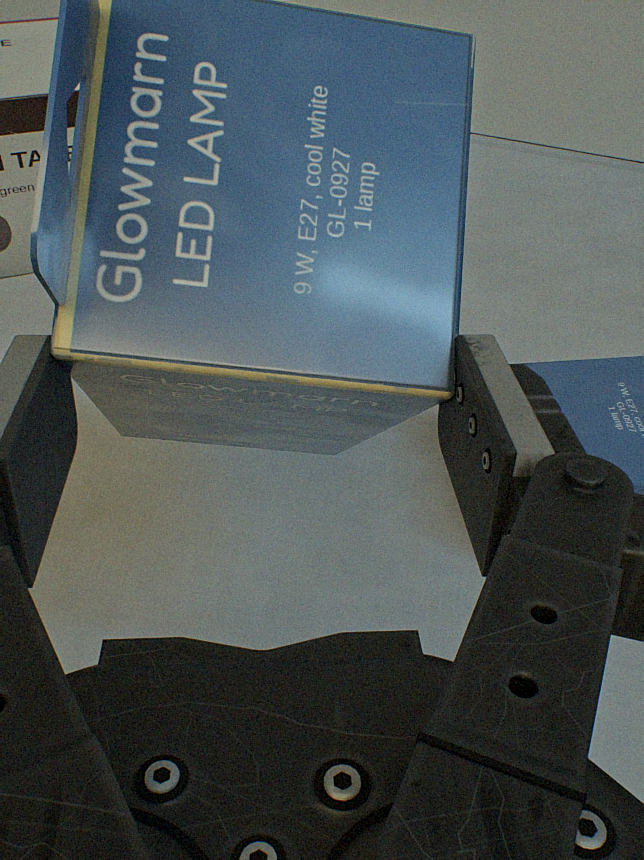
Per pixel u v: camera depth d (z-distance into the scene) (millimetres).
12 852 53
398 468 385
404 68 140
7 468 104
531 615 78
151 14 134
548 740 65
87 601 331
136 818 65
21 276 435
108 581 337
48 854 53
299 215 134
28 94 363
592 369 347
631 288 479
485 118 547
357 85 138
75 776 58
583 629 75
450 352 135
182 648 80
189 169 132
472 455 125
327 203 135
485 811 57
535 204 517
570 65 512
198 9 135
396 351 134
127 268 129
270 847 63
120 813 56
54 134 108
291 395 145
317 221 134
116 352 127
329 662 79
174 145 132
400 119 139
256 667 78
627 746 318
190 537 353
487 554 118
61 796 57
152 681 76
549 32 498
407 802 57
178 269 130
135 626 327
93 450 375
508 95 533
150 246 130
